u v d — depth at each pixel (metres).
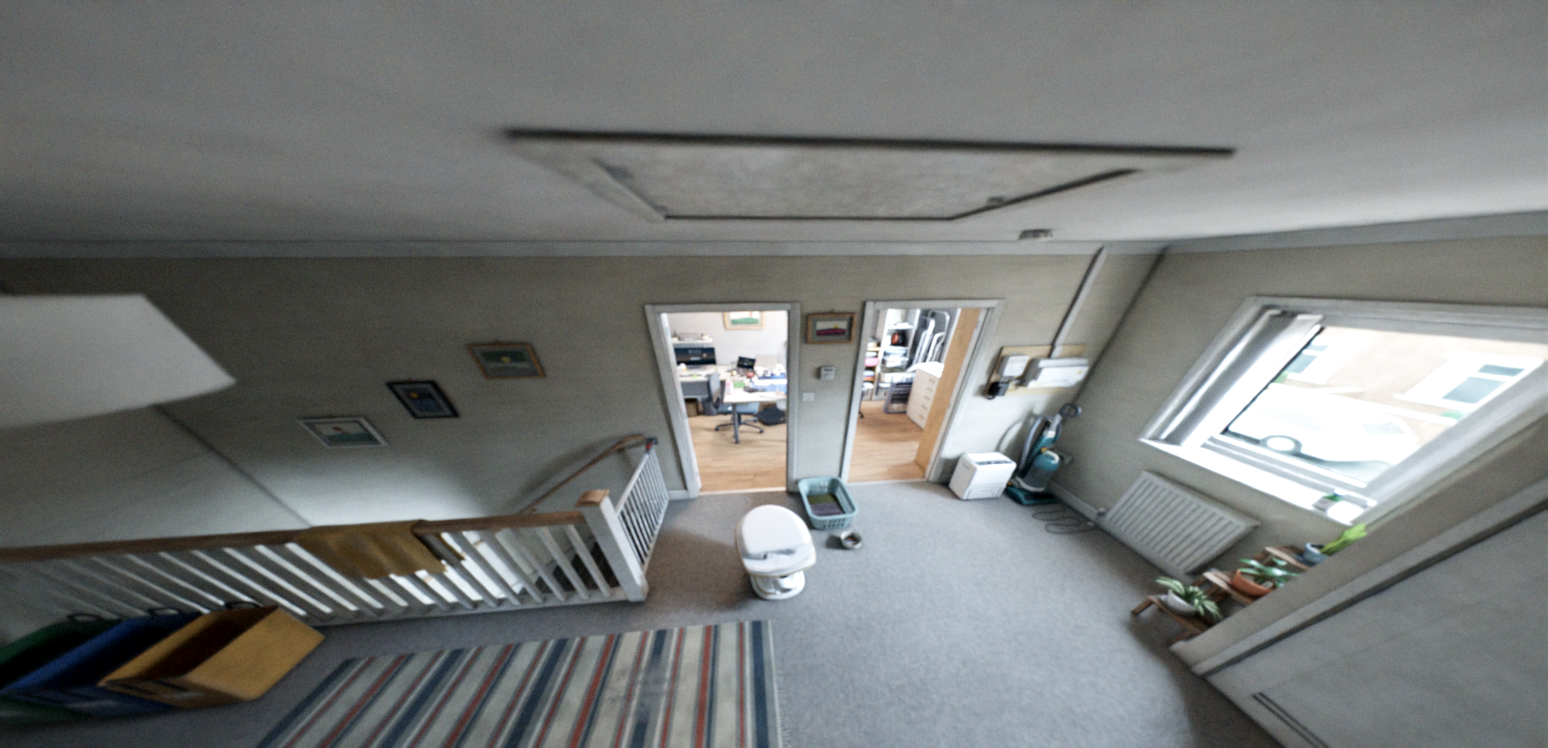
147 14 0.220
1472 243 1.147
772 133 0.413
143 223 1.017
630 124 0.385
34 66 0.272
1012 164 0.502
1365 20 0.235
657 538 2.375
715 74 0.291
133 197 0.701
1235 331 1.720
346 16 0.223
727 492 2.871
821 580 2.037
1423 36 0.252
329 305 1.732
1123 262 1.995
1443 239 1.191
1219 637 1.462
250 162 0.499
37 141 0.418
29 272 1.539
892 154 0.456
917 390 4.034
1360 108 0.362
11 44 0.247
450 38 0.245
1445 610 0.974
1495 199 0.839
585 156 0.454
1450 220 1.151
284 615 1.584
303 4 0.213
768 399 3.376
